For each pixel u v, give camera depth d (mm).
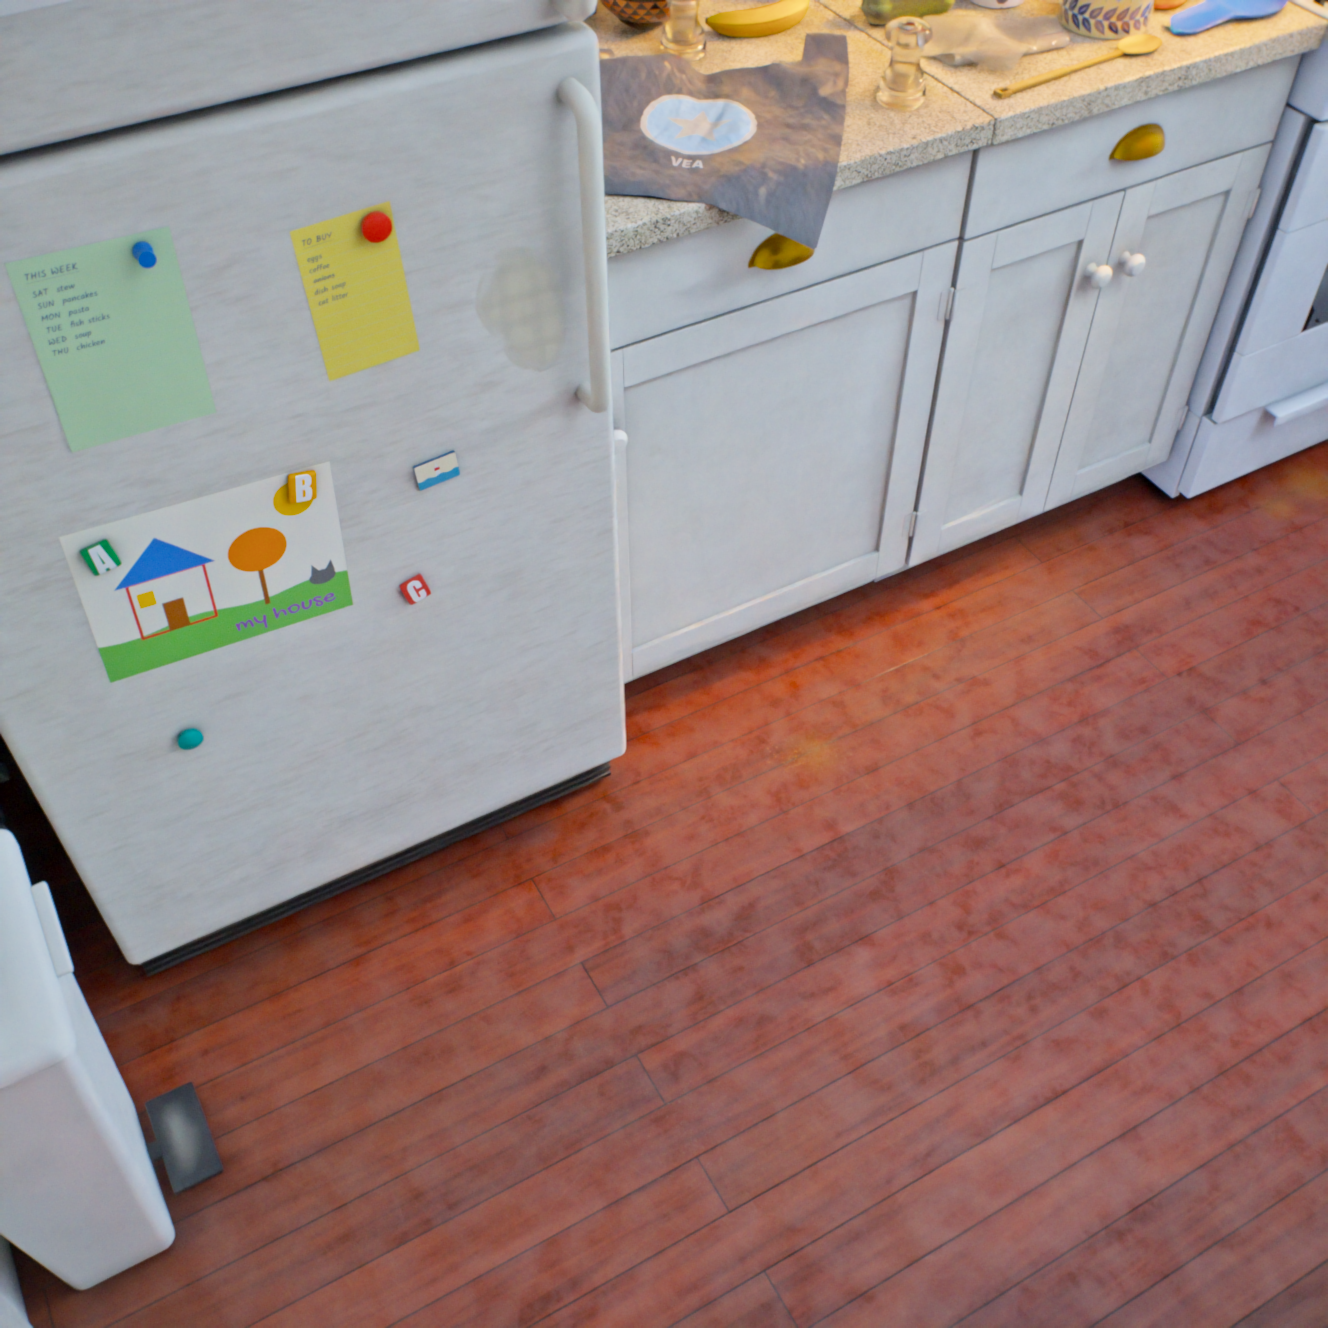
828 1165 1814
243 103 1222
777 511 2164
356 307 1385
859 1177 1803
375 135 1279
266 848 1851
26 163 1154
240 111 1214
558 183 1408
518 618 1802
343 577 1608
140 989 1986
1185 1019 1954
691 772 2249
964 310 2055
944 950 2028
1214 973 2003
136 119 1168
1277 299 2318
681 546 2105
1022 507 2477
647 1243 1747
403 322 1424
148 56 1138
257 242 1290
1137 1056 1916
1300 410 2546
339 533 1562
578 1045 1928
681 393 1897
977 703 2347
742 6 2034
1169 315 2332
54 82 1116
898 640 2446
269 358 1375
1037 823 2181
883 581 2545
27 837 2163
